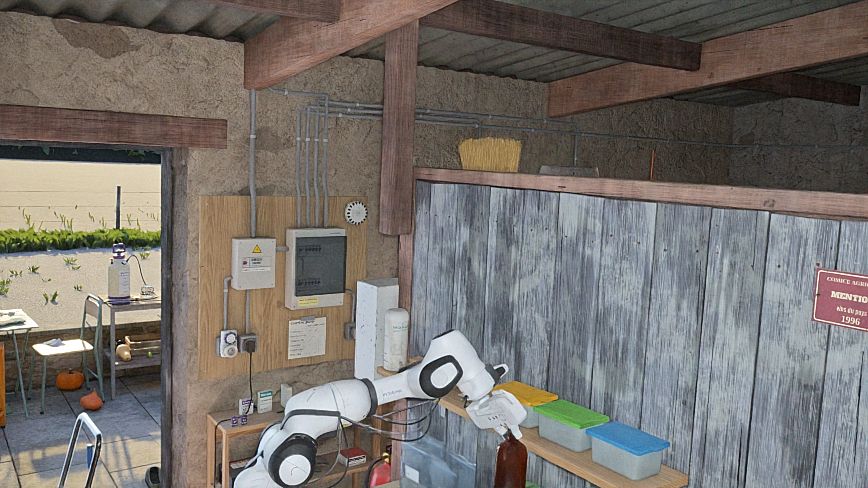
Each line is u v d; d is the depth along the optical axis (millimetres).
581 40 3178
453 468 2361
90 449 2782
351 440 4010
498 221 2245
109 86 3090
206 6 2931
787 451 1517
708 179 5665
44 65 2940
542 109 4559
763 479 1562
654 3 3066
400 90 2532
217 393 3528
